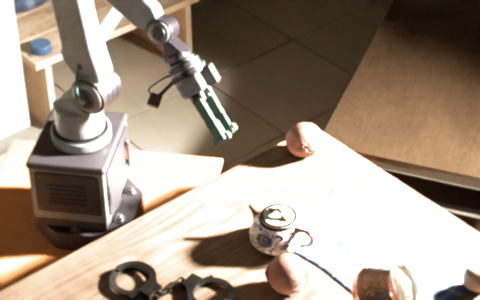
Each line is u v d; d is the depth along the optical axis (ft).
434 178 10.662
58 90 14.118
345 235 7.911
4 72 12.524
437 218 8.073
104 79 8.070
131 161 9.462
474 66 11.822
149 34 7.556
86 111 8.178
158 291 7.500
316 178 8.407
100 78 8.014
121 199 8.872
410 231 7.967
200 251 7.837
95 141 8.353
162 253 7.825
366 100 11.393
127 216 8.724
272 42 14.884
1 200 9.107
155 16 7.526
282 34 15.023
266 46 14.816
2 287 8.384
